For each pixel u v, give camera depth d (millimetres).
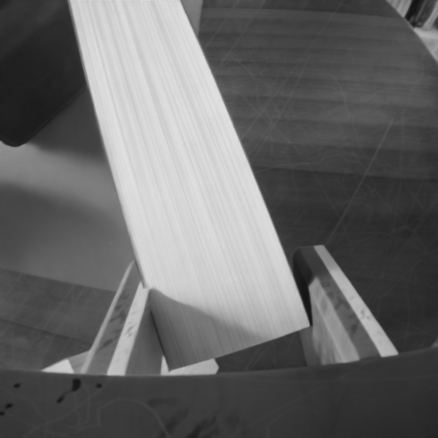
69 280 290
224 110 101
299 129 294
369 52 301
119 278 284
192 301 89
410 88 286
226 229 93
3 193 323
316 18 320
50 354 279
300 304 85
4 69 253
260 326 85
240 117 306
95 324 280
